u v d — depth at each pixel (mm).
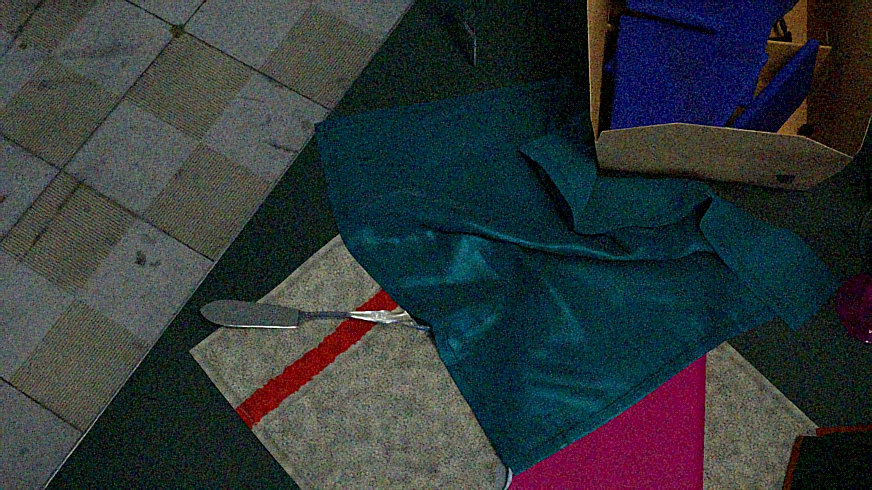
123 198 1870
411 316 899
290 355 893
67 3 2034
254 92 1947
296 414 873
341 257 926
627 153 908
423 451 859
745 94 896
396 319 898
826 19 963
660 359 870
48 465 1690
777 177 912
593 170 937
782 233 909
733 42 906
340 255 927
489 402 868
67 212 1862
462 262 917
